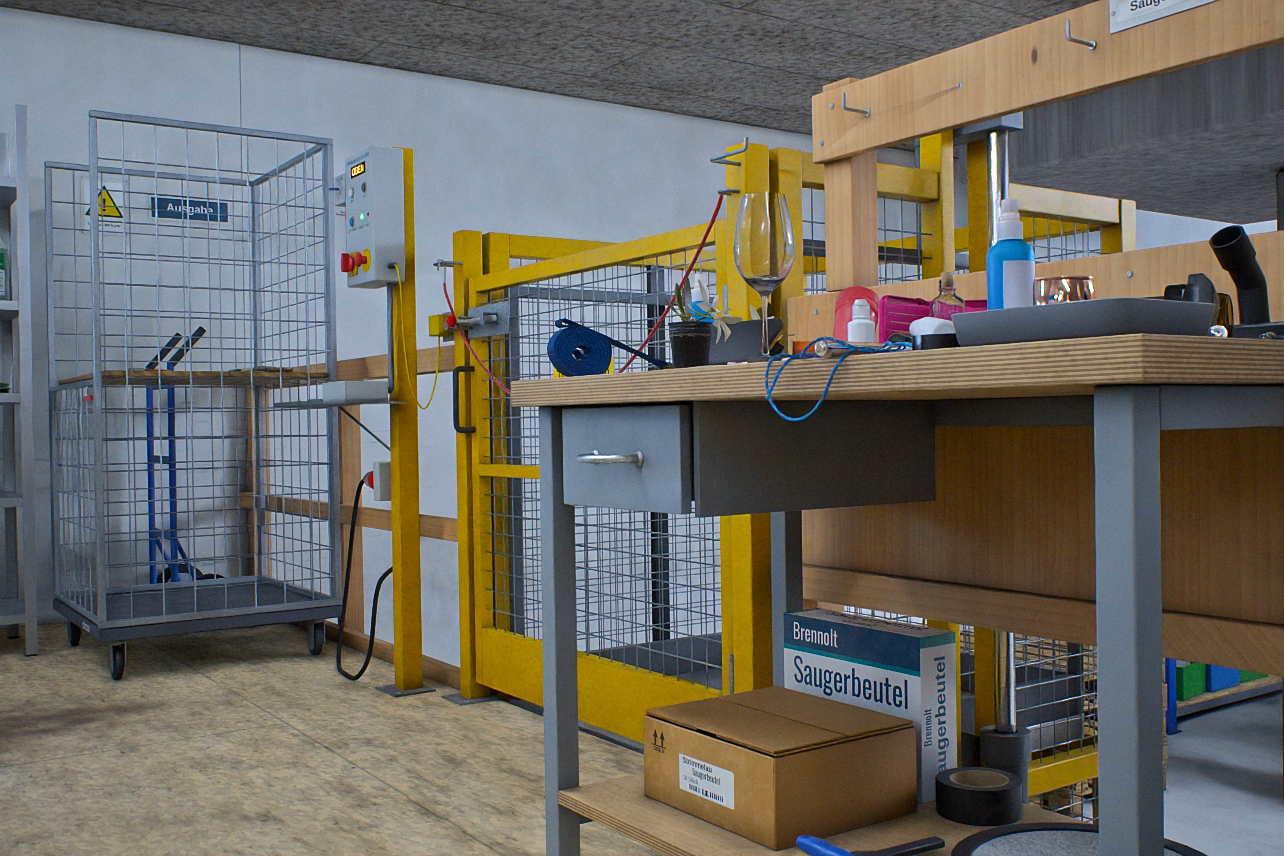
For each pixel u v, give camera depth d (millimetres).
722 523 2354
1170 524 1623
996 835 1525
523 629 3252
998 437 1856
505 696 3299
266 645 4115
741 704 1830
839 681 1886
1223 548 1563
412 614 3372
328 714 3115
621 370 2535
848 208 2138
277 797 2421
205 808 2357
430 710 3143
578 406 1831
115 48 4785
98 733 2952
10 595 4343
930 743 1758
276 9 4653
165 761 2695
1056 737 2933
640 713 2598
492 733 2899
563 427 1808
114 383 4104
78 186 4708
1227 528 1558
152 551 4736
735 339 1747
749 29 4991
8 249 4342
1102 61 1690
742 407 1610
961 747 2652
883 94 2033
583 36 5048
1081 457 1735
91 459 4733
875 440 1749
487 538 3214
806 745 1601
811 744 1606
